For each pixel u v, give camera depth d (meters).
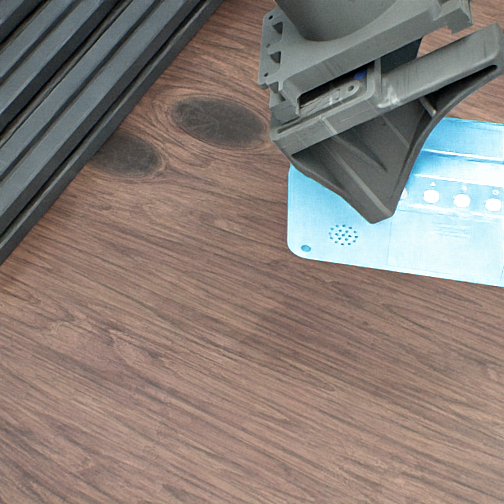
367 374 0.754
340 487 0.710
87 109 0.873
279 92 0.485
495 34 0.455
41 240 0.857
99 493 0.730
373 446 0.723
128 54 0.901
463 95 0.465
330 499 0.707
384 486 0.707
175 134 0.901
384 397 0.742
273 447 0.732
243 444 0.737
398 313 0.778
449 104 0.471
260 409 0.750
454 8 0.449
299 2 0.464
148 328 0.798
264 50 0.512
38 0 0.975
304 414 0.743
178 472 0.731
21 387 0.784
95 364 0.787
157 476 0.732
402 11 0.458
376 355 0.761
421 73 0.468
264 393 0.756
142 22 0.931
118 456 0.744
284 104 0.481
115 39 0.914
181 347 0.786
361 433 0.730
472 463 0.708
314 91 0.496
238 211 0.848
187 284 0.816
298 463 0.724
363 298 0.788
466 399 0.733
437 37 0.923
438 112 0.477
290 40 0.494
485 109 0.872
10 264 0.848
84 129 0.874
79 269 0.836
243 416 0.748
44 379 0.786
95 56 0.905
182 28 0.946
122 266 0.833
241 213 0.846
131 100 0.915
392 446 0.722
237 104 0.910
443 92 0.479
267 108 0.904
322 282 0.801
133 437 0.750
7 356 0.801
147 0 0.935
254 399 0.754
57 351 0.798
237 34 0.957
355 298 0.789
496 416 0.724
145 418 0.757
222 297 0.805
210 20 0.971
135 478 0.733
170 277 0.821
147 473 0.734
